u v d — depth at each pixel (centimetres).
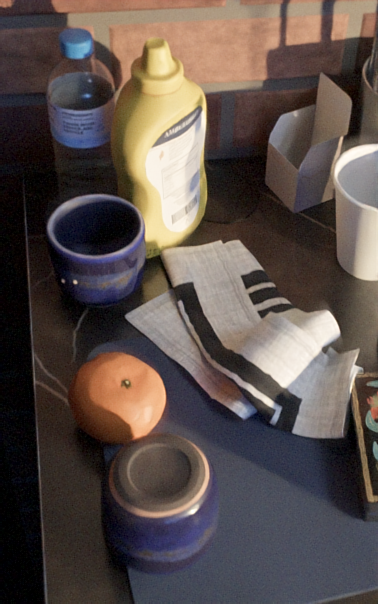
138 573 61.9
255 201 88.0
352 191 81.9
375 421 68.0
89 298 75.5
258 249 83.8
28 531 136.7
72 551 63.0
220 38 82.0
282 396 70.8
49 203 86.1
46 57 79.9
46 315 76.9
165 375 73.2
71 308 77.6
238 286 79.8
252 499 66.3
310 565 63.1
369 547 64.3
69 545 63.3
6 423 116.6
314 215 87.4
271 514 65.6
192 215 82.4
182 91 72.4
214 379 72.5
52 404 71.0
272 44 83.4
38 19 77.4
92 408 65.6
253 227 85.7
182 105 72.4
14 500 127.3
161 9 78.9
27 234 83.2
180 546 59.6
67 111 75.0
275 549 63.8
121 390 66.2
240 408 70.0
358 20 83.5
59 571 62.0
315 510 66.0
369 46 85.7
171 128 73.1
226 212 86.7
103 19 78.5
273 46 83.6
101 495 59.9
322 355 73.1
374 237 77.1
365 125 81.7
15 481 126.7
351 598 62.0
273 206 87.9
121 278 74.5
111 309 77.9
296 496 66.7
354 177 81.0
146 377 67.5
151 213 77.9
